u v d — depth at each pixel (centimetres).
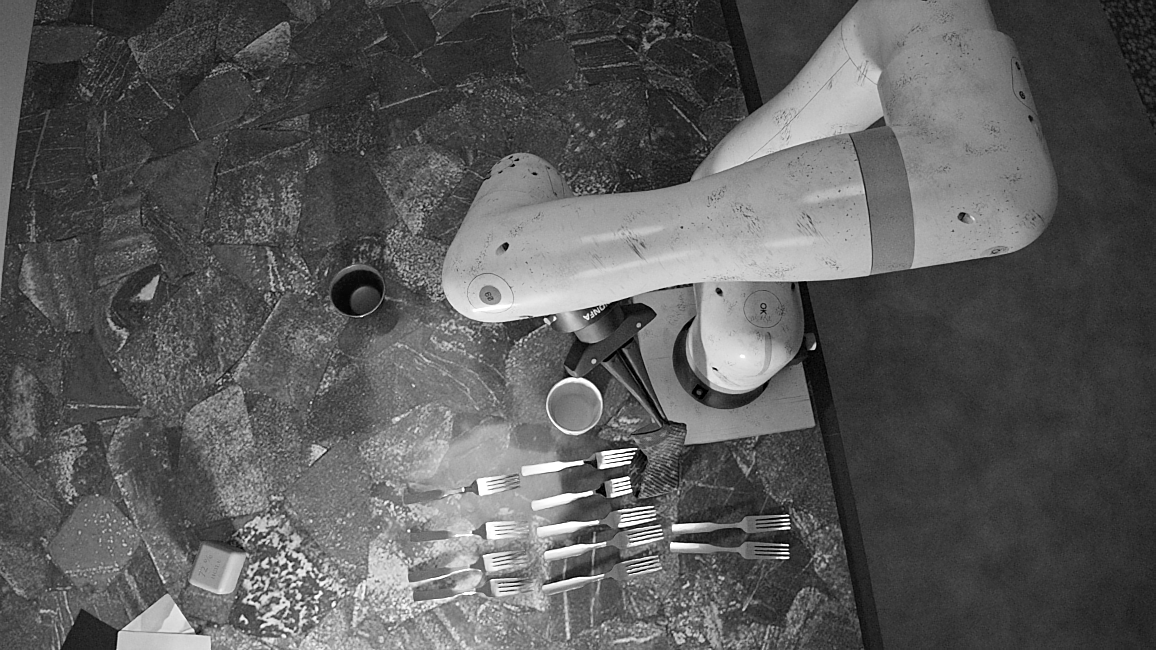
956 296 204.9
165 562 111.5
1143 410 195.9
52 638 108.0
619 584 111.3
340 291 120.1
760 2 231.6
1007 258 208.2
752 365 95.8
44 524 112.8
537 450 116.8
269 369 120.1
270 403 118.5
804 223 62.2
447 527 113.5
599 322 89.4
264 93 134.2
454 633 109.2
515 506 114.4
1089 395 197.1
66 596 109.8
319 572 111.4
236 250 125.7
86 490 114.4
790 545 112.9
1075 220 211.8
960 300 204.6
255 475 115.4
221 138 131.7
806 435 117.6
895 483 190.7
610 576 110.8
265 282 124.1
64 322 122.0
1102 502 189.0
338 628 109.2
